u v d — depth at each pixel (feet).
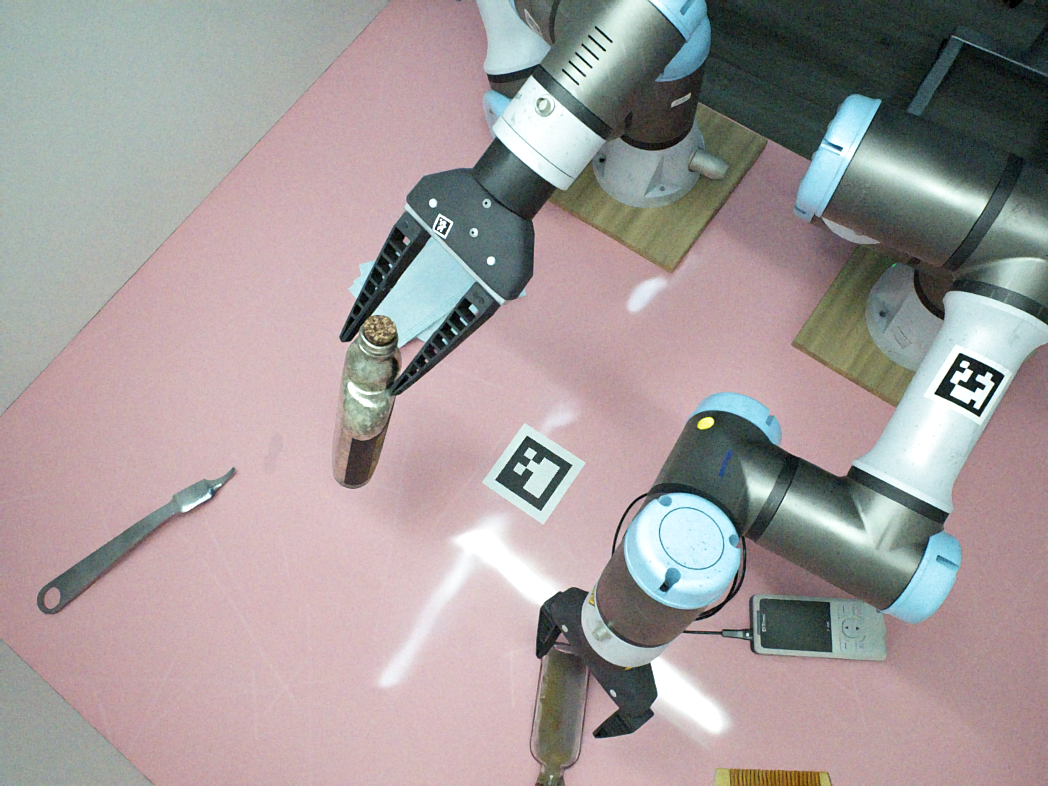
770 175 3.002
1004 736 2.349
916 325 2.518
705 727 2.411
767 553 2.562
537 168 1.600
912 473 1.520
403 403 2.810
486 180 1.643
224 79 2.883
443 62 3.273
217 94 2.895
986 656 2.422
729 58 6.757
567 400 2.772
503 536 2.637
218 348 2.927
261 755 2.471
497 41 2.285
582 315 2.871
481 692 2.486
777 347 2.783
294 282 2.993
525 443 2.732
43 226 2.602
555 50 1.559
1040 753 2.329
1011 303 1.464
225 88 2.911
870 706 2.399
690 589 1.364
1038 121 6.363
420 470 2.728
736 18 6.885
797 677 2.439
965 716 2.373
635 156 2.743
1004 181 1.451
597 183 2.985
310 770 2.448
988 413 1.518
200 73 2.780
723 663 2.466
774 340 2.791
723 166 2.777
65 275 2.785
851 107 1.526
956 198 1.468
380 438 1.971
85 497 2.778
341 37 3.268
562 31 1.599
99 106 2.526
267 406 2.841
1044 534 2.523
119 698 2.554
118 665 2.587
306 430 2.802
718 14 6.912
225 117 2.989
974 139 1.508
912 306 2.503
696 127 2.773
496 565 2.608
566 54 1.534
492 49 2.315
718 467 1.569
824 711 2.403
